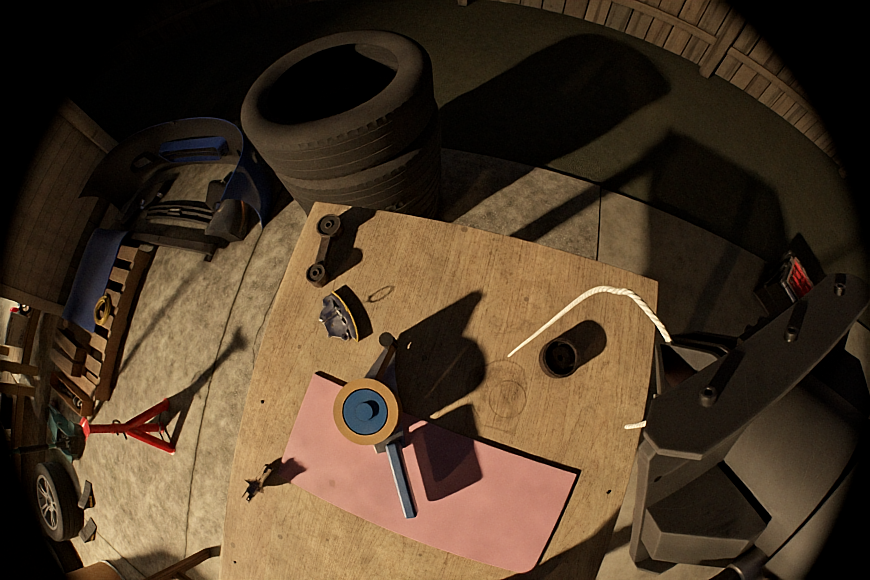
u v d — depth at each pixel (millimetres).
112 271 1460
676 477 69
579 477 524
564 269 602
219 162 1695
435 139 967
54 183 1174
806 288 1128
